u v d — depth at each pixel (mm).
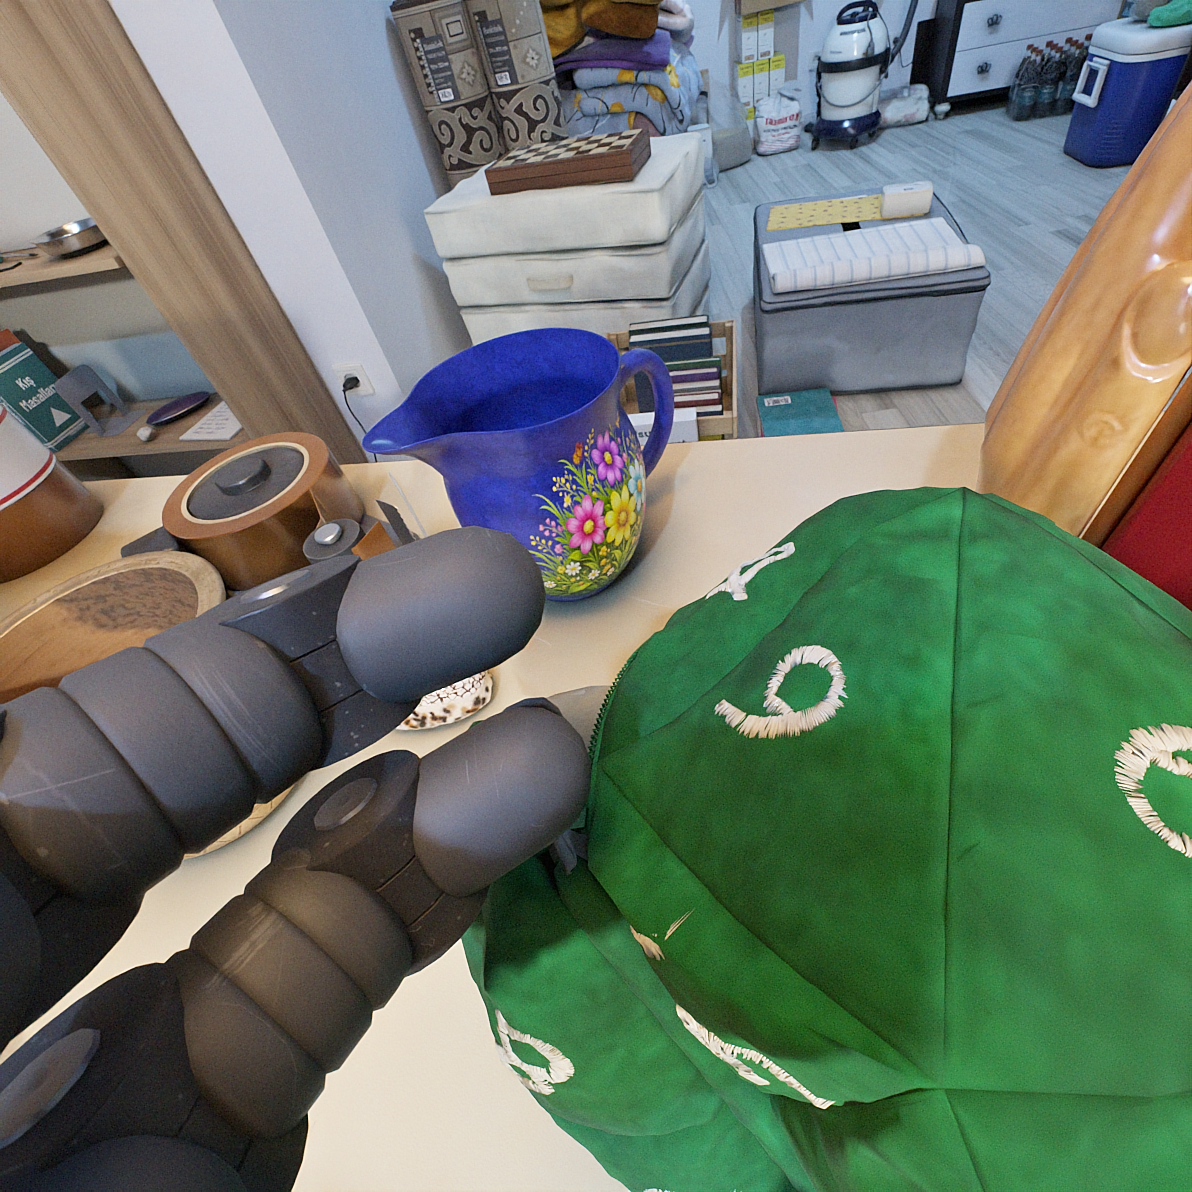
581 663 298
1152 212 131
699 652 112
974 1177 56
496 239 1631
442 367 281
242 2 1044
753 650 104
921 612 88
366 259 1392
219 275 1178
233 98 1059
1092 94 2326
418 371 1613
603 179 1476
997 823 67
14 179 1122
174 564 254
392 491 431
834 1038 60
